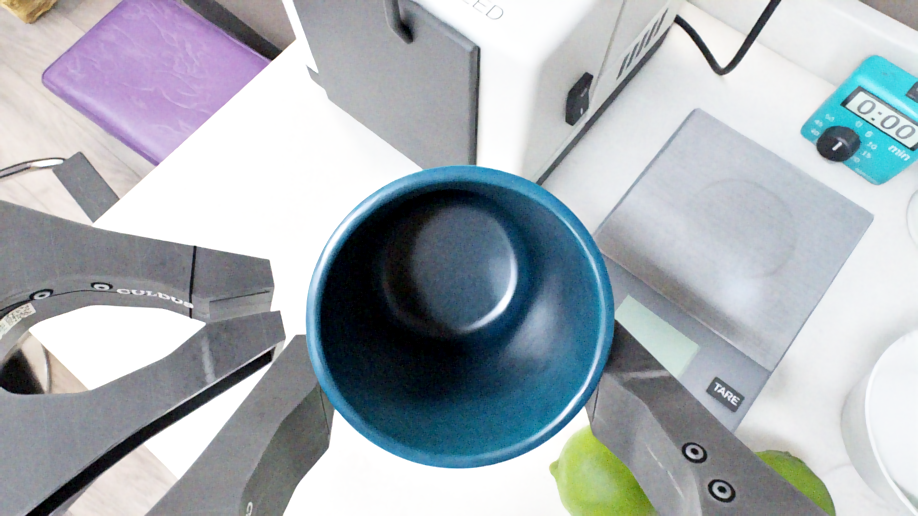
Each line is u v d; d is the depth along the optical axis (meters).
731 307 0.414
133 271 0.167
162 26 1.214
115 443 0.150
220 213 0.466
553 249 0.187
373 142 0.485
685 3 0.526
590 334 0.162
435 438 0.166
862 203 0.460
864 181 0.466
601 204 0.463
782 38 0.492
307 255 0.453
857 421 0.369
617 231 0.434
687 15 0.521
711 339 0.411
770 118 0.486
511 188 0.150
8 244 0.160
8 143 1.414
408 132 0.418
